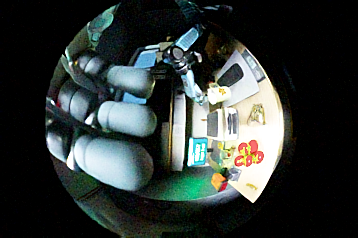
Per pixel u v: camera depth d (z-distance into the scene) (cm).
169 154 45.7
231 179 22.9
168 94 77.4
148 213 20.7
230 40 19.3
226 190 23.2
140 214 19.7
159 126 72.7
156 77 55.3
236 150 31.1
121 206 20.2
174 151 48.3
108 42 42.0
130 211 19.8
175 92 53.3
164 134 46.7
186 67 22.7
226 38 21.5
